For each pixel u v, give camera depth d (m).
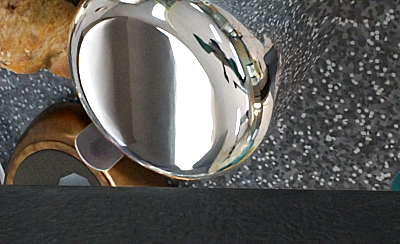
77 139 0.286
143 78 0.214
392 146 0.288
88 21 0.214
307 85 0.293
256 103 0.204
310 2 0.233
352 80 0.282
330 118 0.296
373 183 0.302
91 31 0.215
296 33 0.222
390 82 0.275
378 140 0.290
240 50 0.198
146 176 0.340
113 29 0.210
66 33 0.307
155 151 0.230
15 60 0.315
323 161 0.308
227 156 0.216
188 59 0.201
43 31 0.304
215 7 0.197
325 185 0.314
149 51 0.207
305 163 0.313
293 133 0.308
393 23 0.262
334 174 0.309
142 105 0.221
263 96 0.204
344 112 0.291
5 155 0.413
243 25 0.200
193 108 0.210
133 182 0.335
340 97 0.288
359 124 0.290
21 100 0.382
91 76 0.226
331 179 0.311
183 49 0.200
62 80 0.359
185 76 0.205
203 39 0.196
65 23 0.307
